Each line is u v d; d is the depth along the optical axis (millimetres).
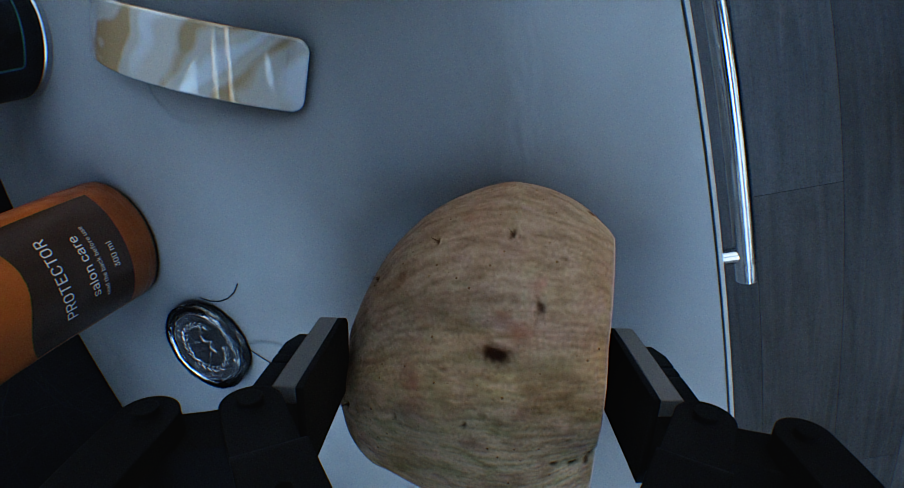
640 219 144
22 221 156
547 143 142
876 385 999
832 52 784
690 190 136
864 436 1056
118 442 73
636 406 105
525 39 132
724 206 945
